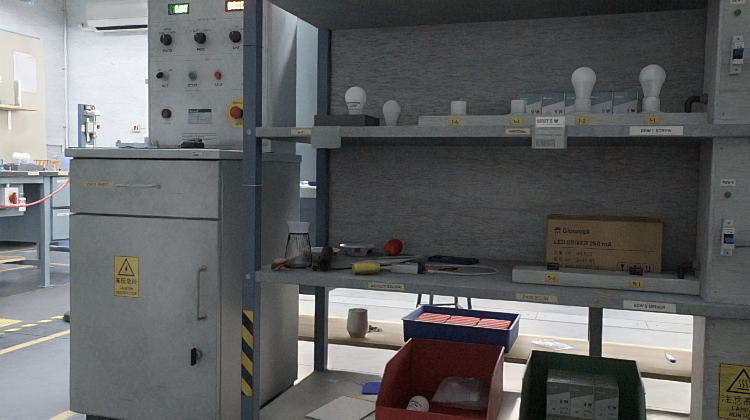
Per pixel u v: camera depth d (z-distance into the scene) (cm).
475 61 214.5
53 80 795.3
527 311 399.7
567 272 167.1
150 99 230.1
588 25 203.4
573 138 160.2
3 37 500.5
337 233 232.1
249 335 182.9
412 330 244.9
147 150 189.3
